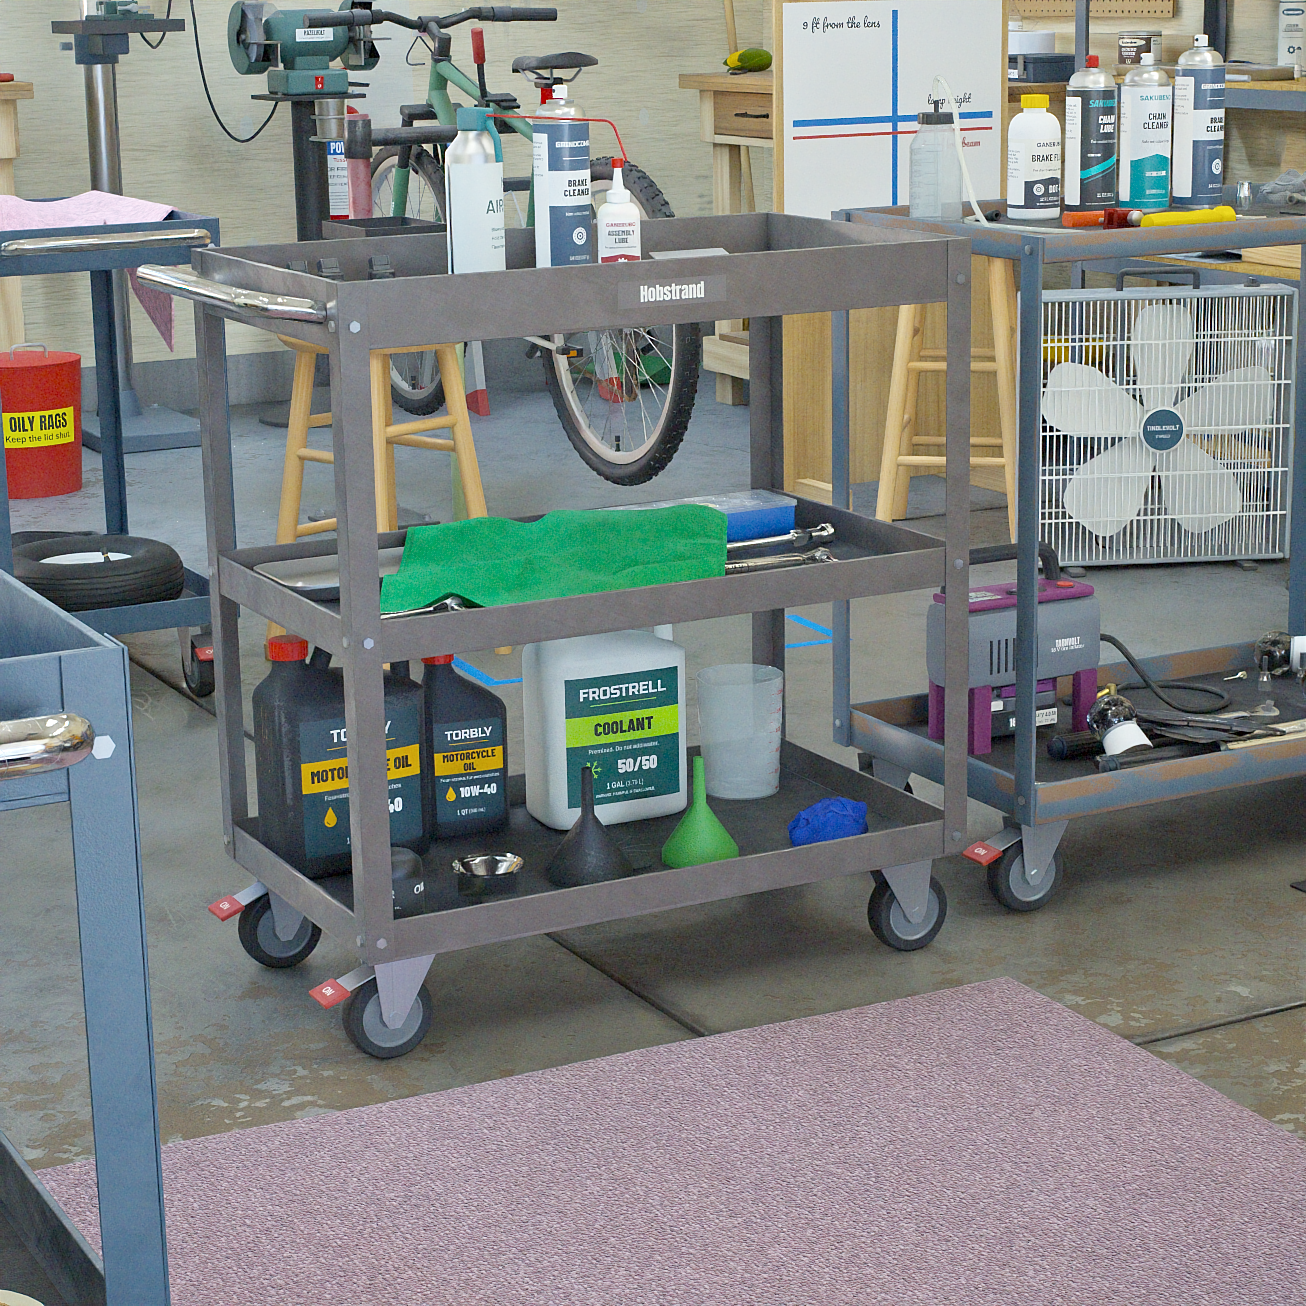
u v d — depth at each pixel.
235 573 3.188
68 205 4.868
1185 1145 2.777
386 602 3.127
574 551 3.290
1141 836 3.778
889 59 5.999
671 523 3.371
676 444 5.468
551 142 3.265
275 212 7.691
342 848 3.227
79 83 7.366
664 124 8.195
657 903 3.119
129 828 1.302
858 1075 2.969
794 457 6.084
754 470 3.584
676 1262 2.547
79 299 7.483
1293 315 5.342
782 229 3.481
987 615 3.646
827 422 6.107
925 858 3.280
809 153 5.949
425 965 3.038
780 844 3.326
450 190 3.211
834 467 3.699
